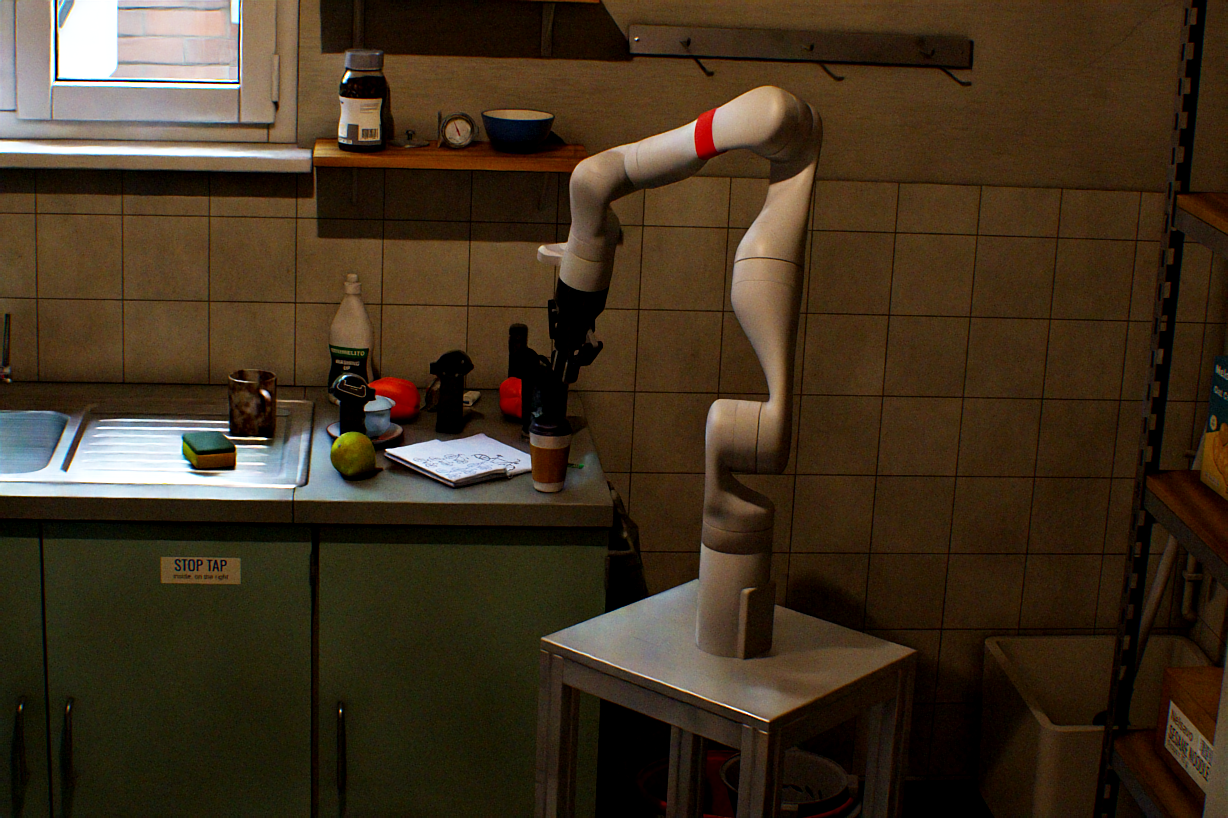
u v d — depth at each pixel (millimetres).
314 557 3389
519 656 3466
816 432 4066
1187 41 3111
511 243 3918
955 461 4107
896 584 4161
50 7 3761
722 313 3989
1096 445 4126
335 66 3813
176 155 3748
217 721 3447
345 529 3384
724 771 3845
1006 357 4063
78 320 3878
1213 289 4067
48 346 3885
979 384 4072
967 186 3970
